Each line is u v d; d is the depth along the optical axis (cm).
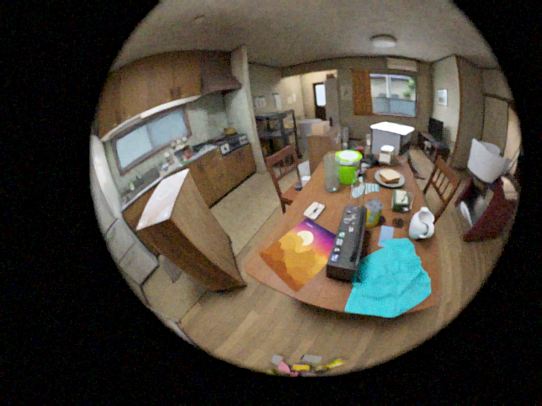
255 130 219.0
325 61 305.7
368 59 259.7
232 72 178.1
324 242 47.1
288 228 55.4
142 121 78.9
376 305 19.6
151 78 59.2
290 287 30.7
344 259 28.1
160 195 46.6
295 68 345.2
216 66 147.6
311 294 28.1
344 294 26.5
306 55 264.5
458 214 82.7
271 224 139.1
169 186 56.0
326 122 186.1
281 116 207.8
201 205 80.1
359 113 330.6
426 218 37.5
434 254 26.7
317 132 183.2
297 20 109.4
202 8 33.4
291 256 42.3
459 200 88.9
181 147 138.9
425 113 253.6
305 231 53.1
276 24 112.9
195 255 43.2
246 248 108.9
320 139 180.6
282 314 50.8
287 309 55.3
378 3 54.2
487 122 72.2
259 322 41.3
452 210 95.5
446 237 71.3
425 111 251.3
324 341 26.6
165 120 119.6
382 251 37.6
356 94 308.9
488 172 34.1
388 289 22.1
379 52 213.9
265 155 280.9
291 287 30.7
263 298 62.9
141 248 37.8
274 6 72.2
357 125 355.2
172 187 54.9
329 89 342.1
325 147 182.8
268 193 192.9
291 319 47.0
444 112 178.3
